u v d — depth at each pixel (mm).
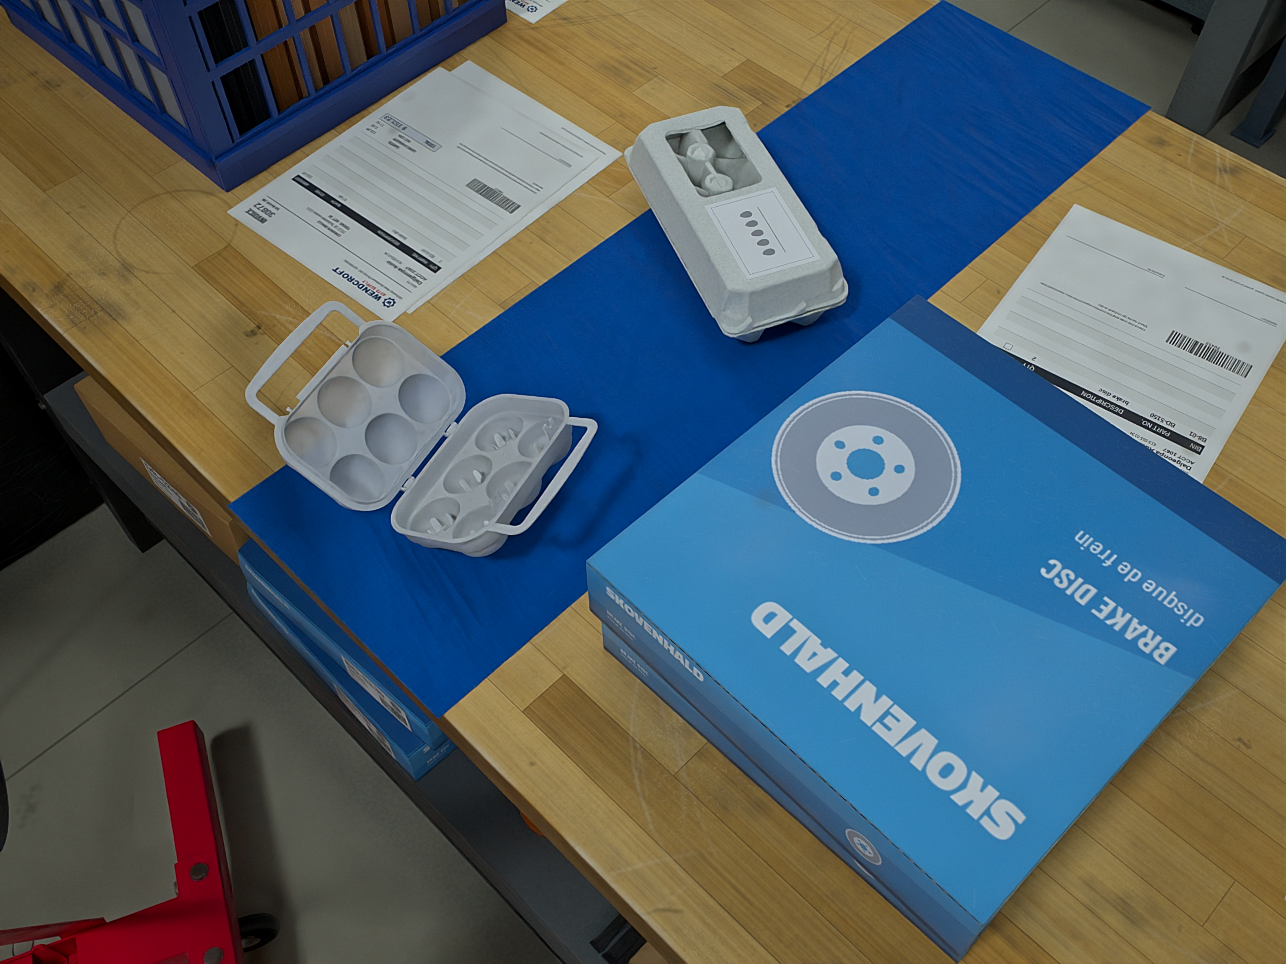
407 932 1572
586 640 908
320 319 967
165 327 1082
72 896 1600
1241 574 786
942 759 716
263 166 1192
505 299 1100
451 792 1280
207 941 1440
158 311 1093
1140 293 1101
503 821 1262
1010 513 812
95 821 1656
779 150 1210
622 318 1086
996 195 1172
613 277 1114
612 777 848
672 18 1330
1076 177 1187
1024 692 740
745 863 815
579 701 880
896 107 1245
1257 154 2391
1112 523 808
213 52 1131
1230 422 1019
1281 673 892
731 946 785
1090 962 780
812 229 1053
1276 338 1070
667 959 816
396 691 1202
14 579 1866
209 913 1458
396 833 1644
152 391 1042
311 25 1140
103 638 1809
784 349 1065
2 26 1320
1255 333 1074
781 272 1024
